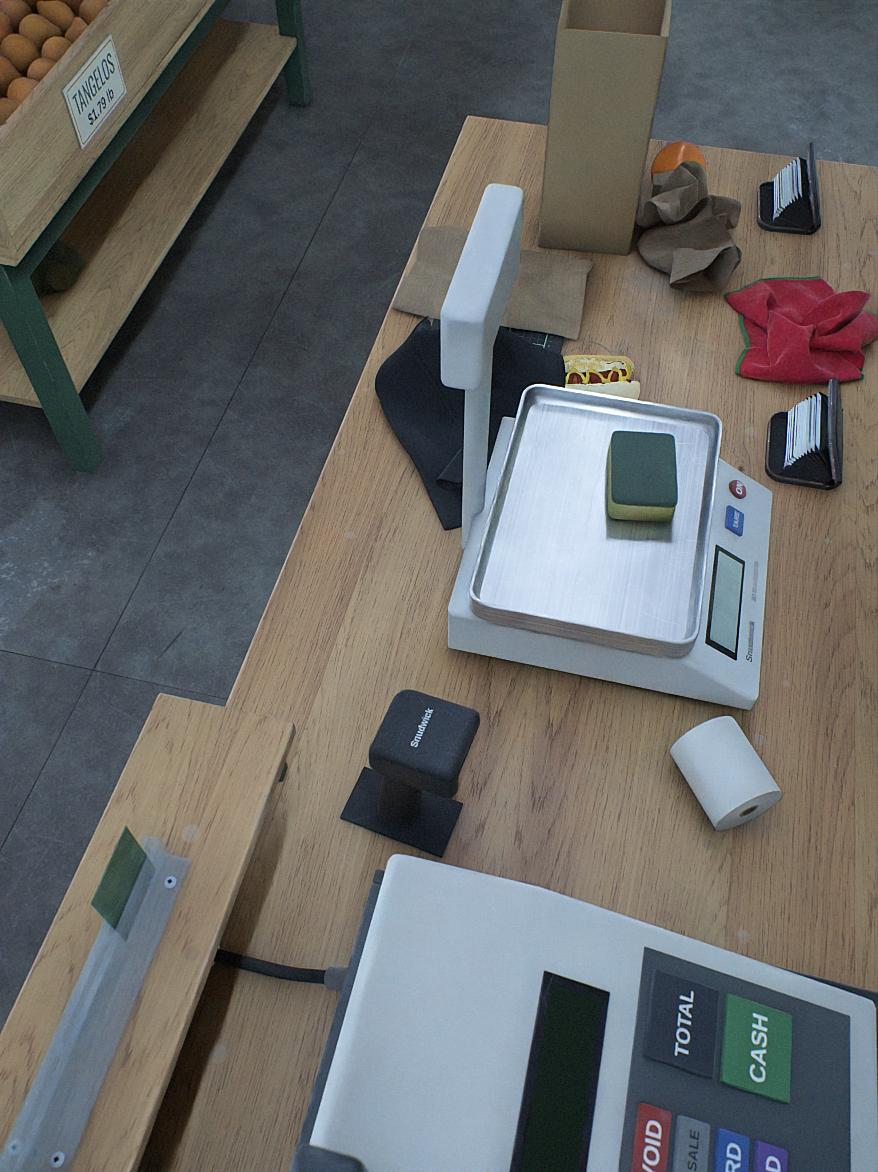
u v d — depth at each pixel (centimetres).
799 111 329.1
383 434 122.3
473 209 148.2
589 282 138.6
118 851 67.2
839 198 149.2
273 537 229.4
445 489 116.0
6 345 233.8
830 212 147.3
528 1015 65.6
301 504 235.0
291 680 102.6
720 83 339.1
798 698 101.3
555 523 100.5
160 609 218.1
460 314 74.4
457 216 147.3
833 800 95.0
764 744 98.4
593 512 101.3
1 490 237.6
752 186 151.1
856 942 87.6
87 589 221.2
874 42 353.1
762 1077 66.8
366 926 78.0
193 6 239.0
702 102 332.6
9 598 219.9
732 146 318.1
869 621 106.6
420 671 103.2
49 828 189.7
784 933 88.0
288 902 89.6
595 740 98.6
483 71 344.3
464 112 330.0
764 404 125.0
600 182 133.3
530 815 94.2
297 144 319.7
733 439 121.7
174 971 71.1
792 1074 67.9
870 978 85.9
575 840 92.8
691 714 100.3
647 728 99.4
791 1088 67.4
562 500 102.3
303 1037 83.3
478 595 95.5
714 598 99.9
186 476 240.0
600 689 101.9
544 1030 65.2
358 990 66.5
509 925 68.7
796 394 126.0
